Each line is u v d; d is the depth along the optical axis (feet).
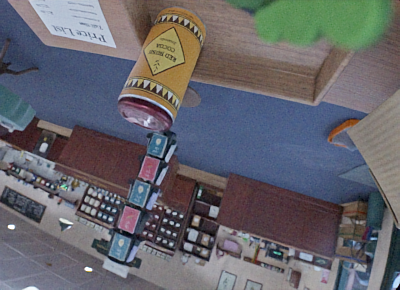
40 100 13.708
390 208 0.762
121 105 0.804
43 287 11.238
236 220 12.863
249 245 18.621
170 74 0.809
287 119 6.301
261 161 10.158
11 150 25.927
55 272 13.727
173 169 14.680
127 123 11.872
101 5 1.041
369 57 0.774
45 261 14.771
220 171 14.428
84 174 15.048
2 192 24.210
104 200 22.115
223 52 1.036
